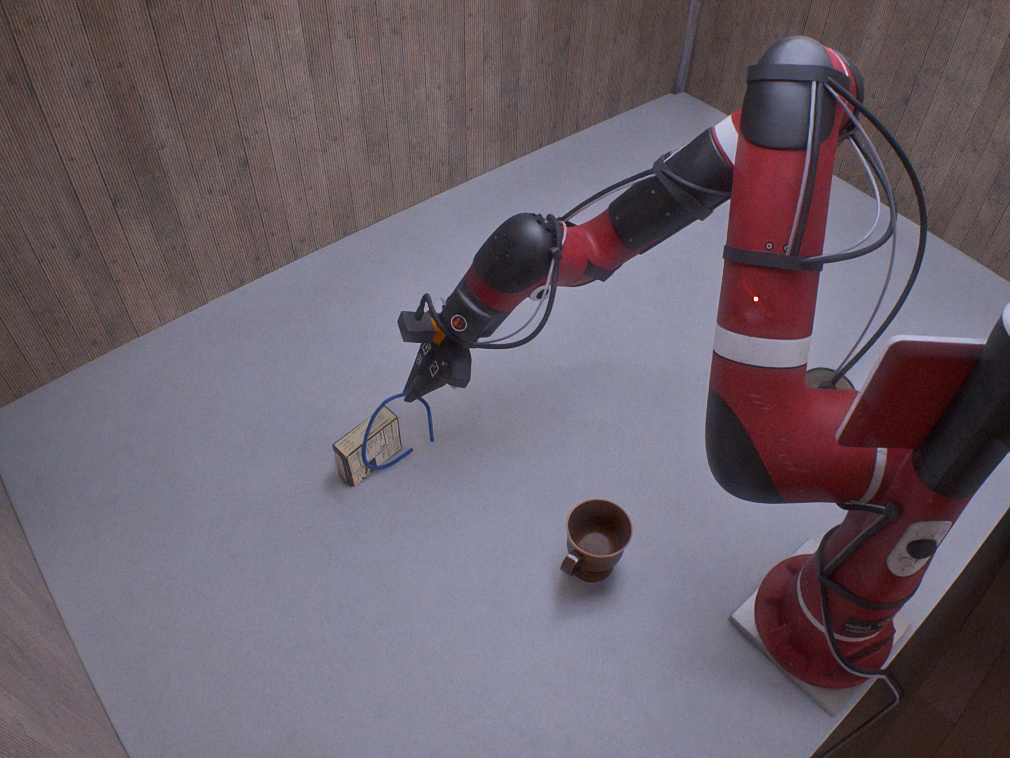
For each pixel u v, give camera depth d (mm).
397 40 1419
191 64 1183
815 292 794
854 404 740
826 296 1554
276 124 1360
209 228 1399
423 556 1148
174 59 1158
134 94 1149
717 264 1610
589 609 1097
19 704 652
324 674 1022
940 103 1545
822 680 998
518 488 1232
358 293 1525
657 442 1298
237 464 1248
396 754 954
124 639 1040
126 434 1281
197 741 952
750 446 827
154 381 1362
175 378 1368
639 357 1427
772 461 823
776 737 973
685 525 1192
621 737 975
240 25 1197
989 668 1912
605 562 1062
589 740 972
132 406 1322
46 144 1099
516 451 1280
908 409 726
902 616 1070
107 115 1139
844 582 912
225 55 1212
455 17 1473
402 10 1384
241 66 1244
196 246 1404
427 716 989
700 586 1123
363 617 1080
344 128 1466
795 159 743
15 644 756
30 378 1321
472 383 1377
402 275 1563
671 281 1570
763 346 795
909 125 1630
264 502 1202
